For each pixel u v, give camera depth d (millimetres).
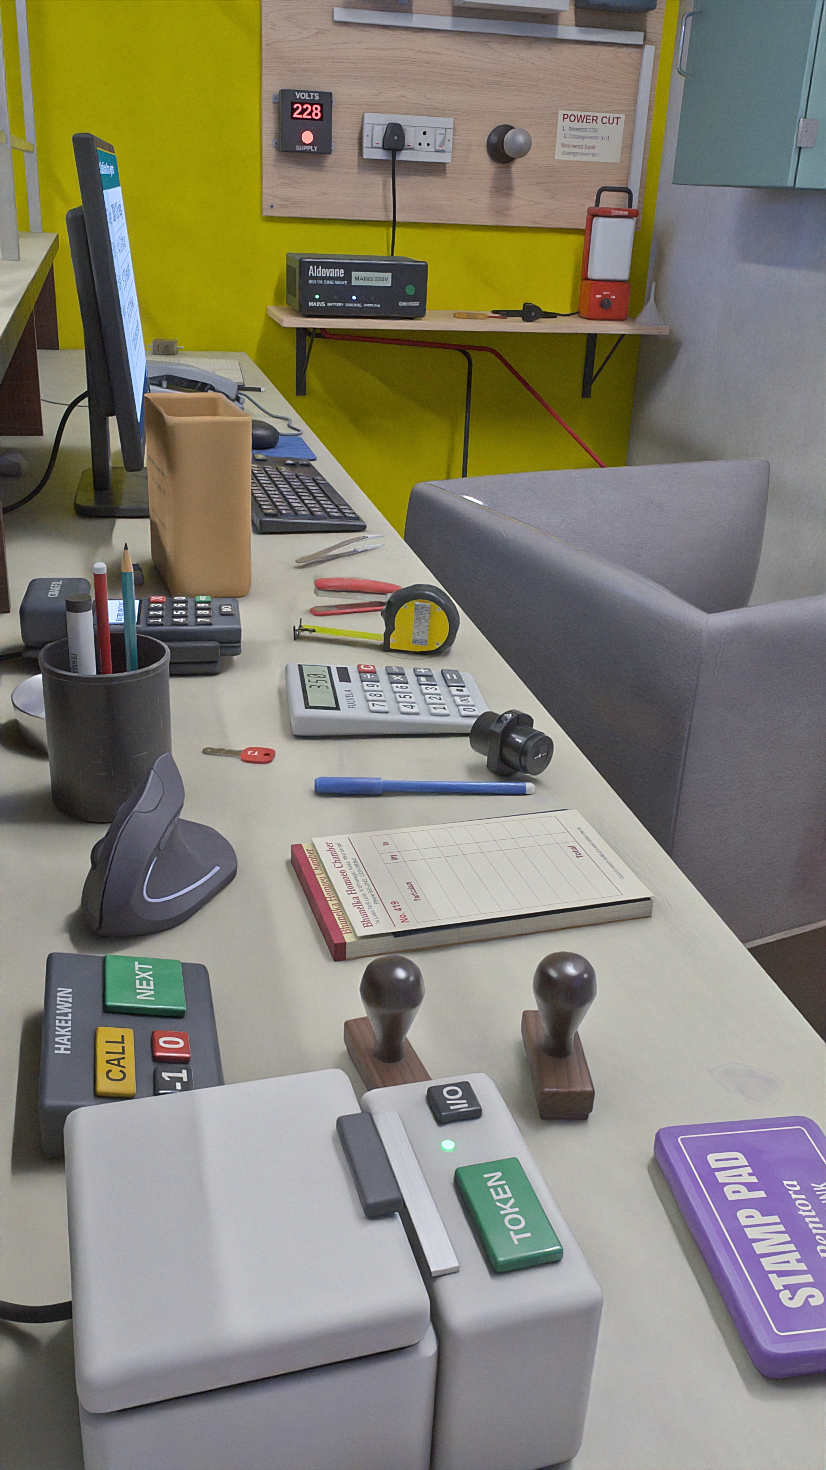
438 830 735
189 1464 334
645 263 2967
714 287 2661
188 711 916
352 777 801
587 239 2799
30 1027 572
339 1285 339
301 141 2627
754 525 2063
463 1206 383
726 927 677
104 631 755
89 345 1297
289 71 2608
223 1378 324
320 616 1129
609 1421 401
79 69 2534
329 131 2632
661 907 693
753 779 1383
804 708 1378
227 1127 393
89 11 2496
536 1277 359
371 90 2659
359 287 2591
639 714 1376
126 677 717
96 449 1456
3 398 1799
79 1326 325
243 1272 341
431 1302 356
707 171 2241
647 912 681
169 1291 335
